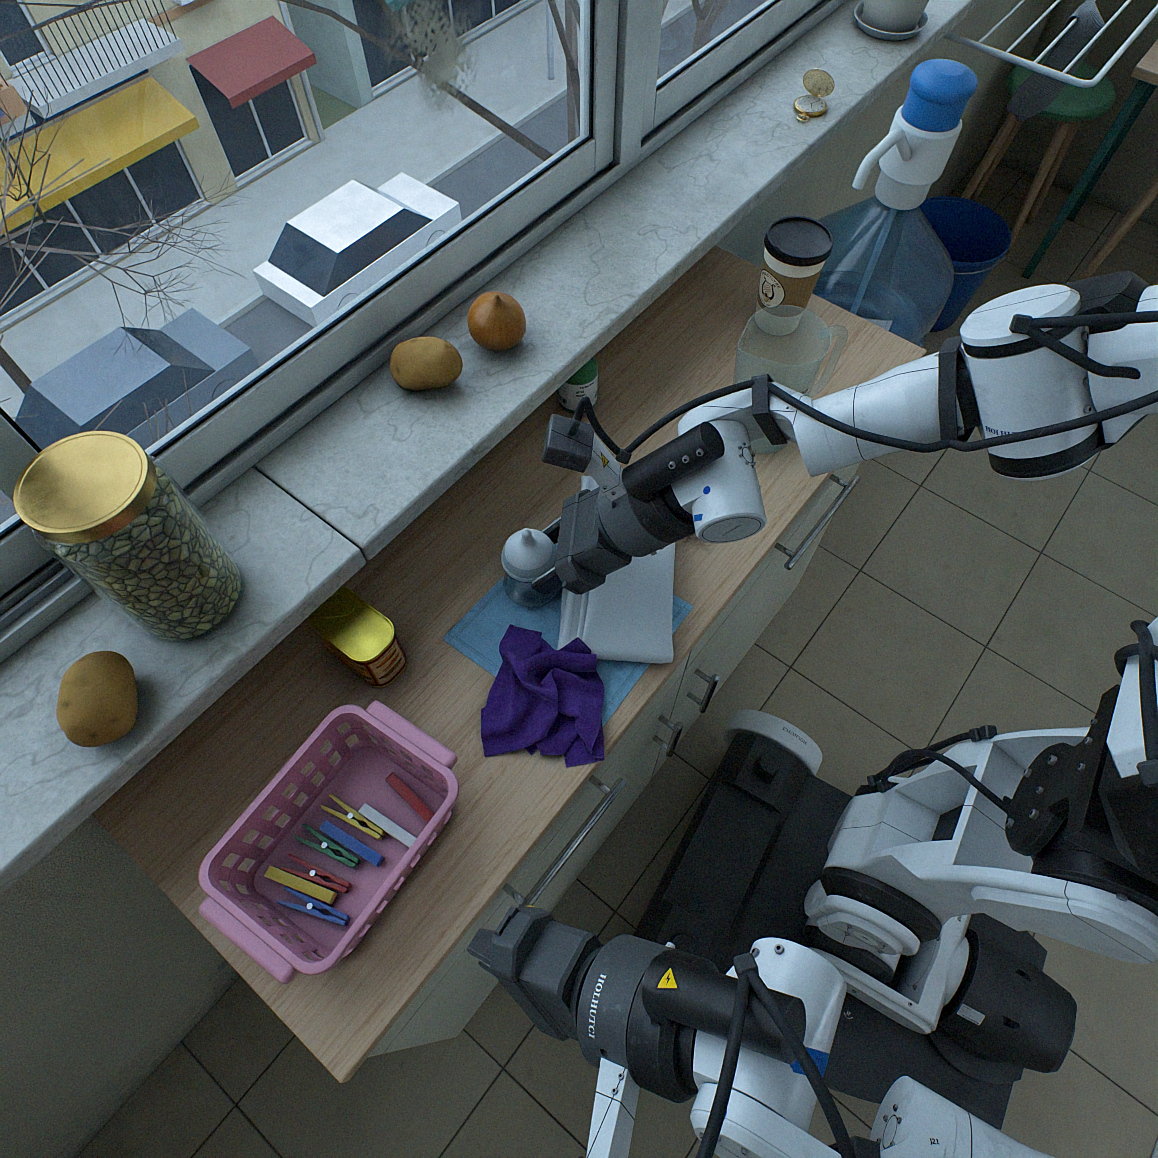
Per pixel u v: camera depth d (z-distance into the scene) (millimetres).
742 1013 426
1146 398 495
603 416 1071
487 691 868
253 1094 1344
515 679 855
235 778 817
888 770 892
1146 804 443
